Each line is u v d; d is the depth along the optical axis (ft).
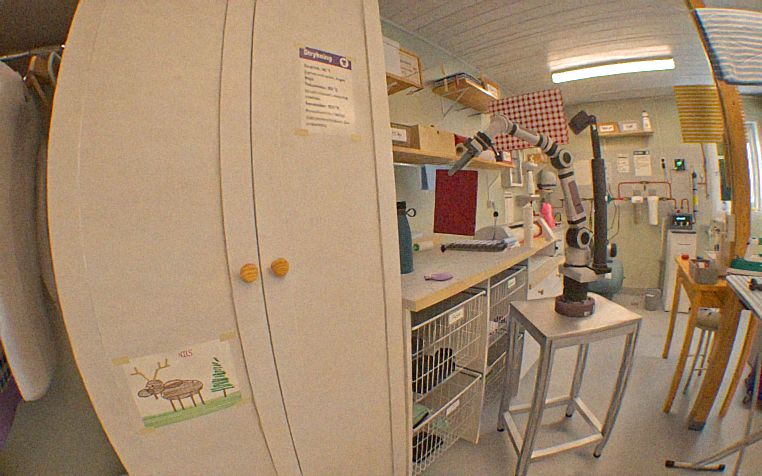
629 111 8.011
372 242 2.461
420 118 5.783
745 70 0.941
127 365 1.271
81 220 1.120
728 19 0.850
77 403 2.083
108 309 1.223
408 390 2.759
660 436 2.614
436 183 3.422
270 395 1.853
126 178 1.283
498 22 4.971
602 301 3.418
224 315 1.688
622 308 3.032
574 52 5.665
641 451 2.562
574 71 6.567
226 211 1.664
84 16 0.897
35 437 1.531
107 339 1.206
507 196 8.591
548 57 6.226
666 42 3.728
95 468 2.030
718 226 2.811
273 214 1.867
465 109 6.966
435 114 6.119
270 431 1.840
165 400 1.402
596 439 2.868
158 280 1.425
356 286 2.365
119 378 1.229
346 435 2.334
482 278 3.381
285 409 1.932
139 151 1.319
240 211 1.722
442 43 6.109
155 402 1.358
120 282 1.277
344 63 2.203
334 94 2.158
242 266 1.740
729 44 0.998
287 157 1.940
